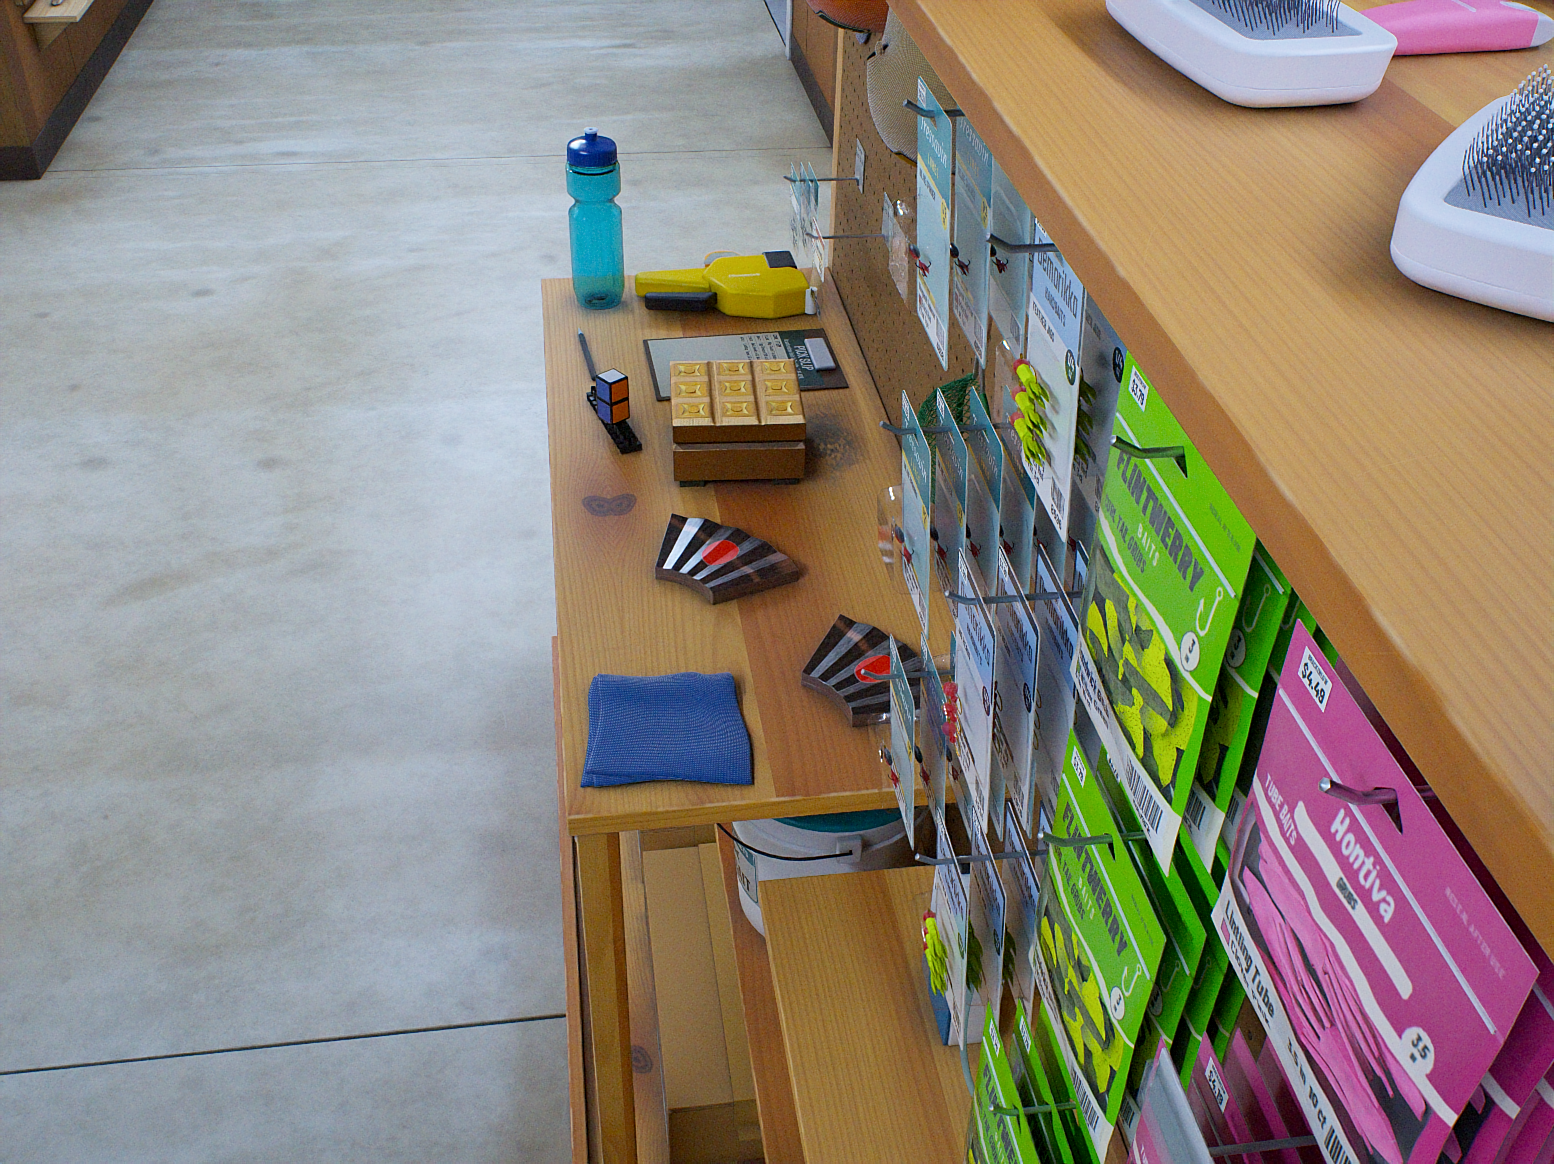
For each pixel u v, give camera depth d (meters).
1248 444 0.370
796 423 1.693
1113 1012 0.676
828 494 1.729
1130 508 0.600
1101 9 0.659
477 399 3.470
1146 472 0.586
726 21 5.827
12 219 4.210
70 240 4.108
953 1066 1.234
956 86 0.610
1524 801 0.271
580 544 1.639
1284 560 0.354
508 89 5.154
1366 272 0.449
